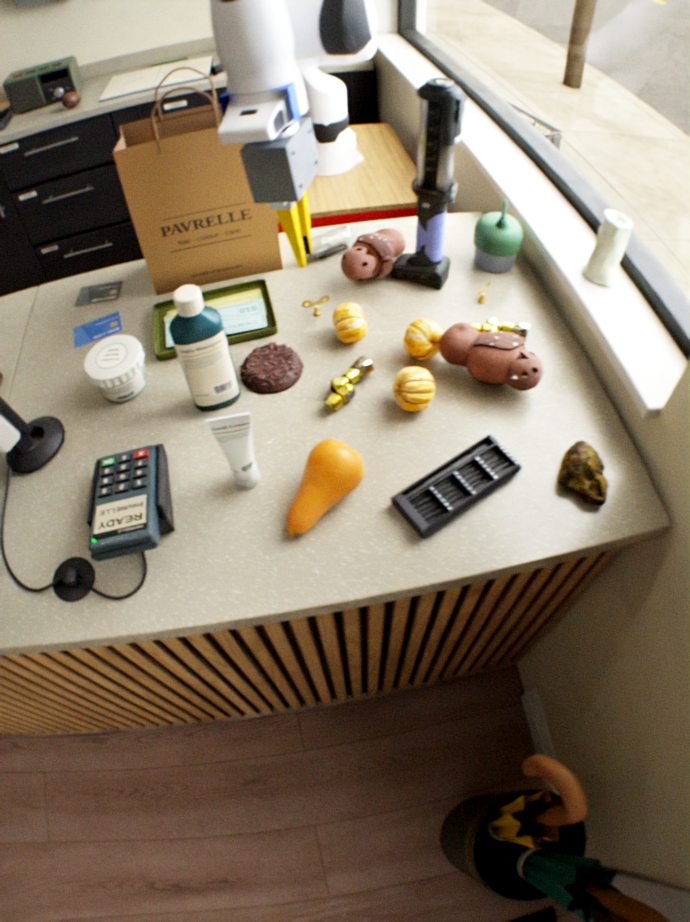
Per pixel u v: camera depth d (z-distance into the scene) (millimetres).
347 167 1296
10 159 1577
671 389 685
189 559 653
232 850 1180
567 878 648
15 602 620
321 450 656
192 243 853
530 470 709
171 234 829
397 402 754
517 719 1352
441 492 679
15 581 636
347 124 1219
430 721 1363
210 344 677
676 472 657
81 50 1662
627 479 697
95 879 1116
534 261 953
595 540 652
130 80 1625
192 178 759
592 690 980
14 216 1765
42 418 758
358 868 1155
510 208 947
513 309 875
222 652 863
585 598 981
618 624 861
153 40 1709
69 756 1299
